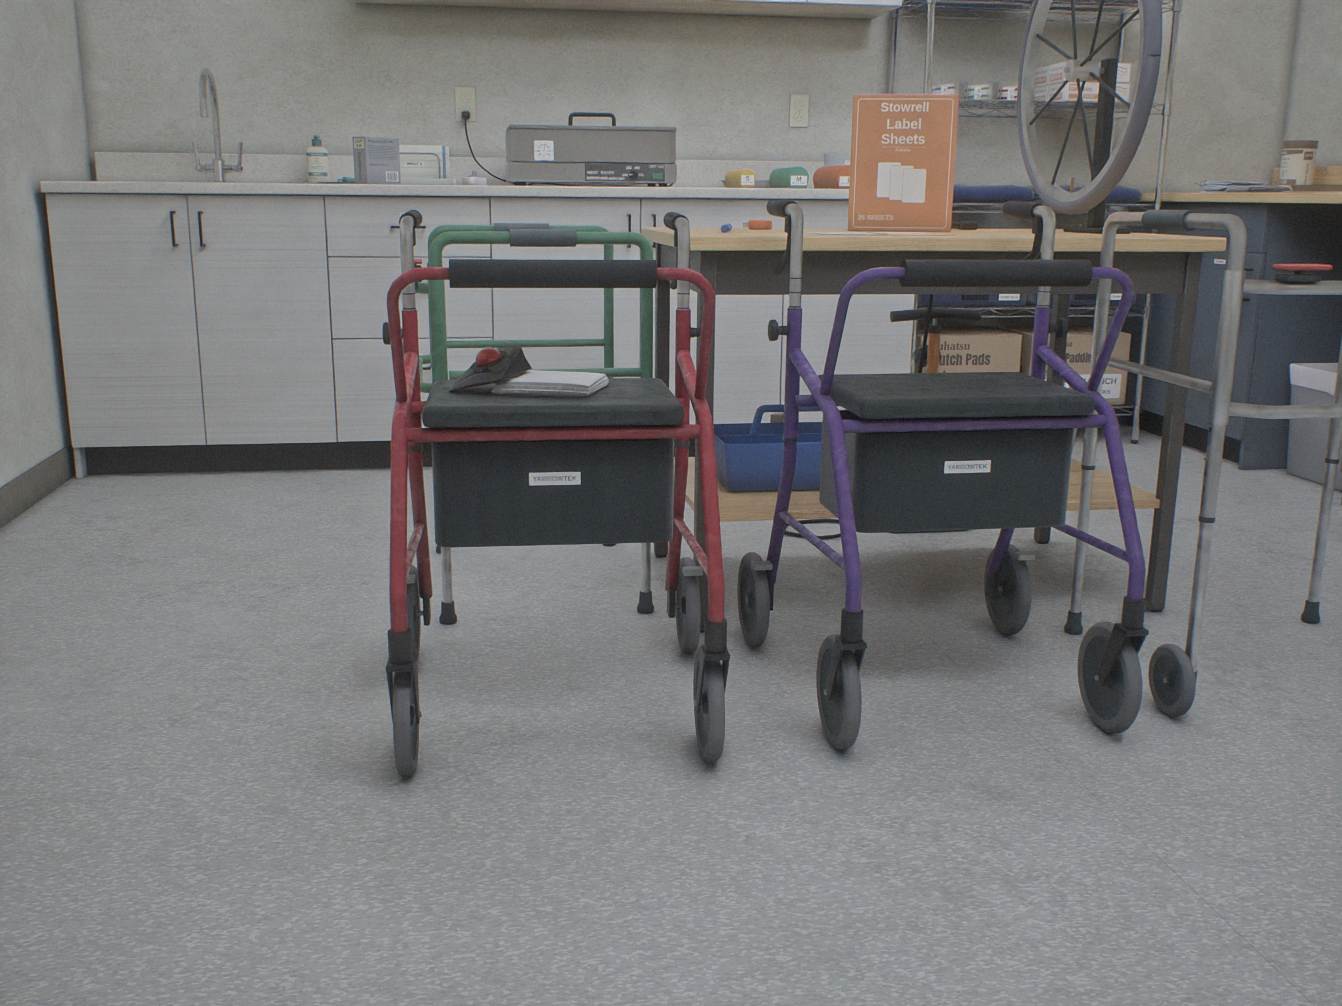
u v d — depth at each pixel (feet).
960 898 5.267
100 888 5.286
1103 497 8.844
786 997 4.605
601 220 12.980
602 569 9.866
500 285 5.945
